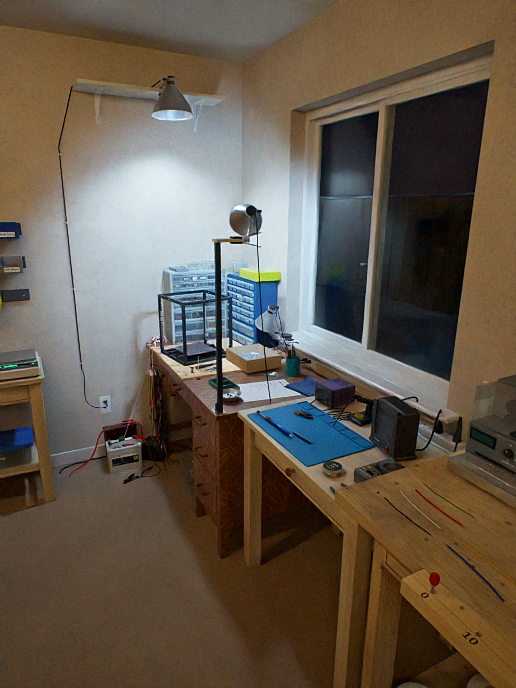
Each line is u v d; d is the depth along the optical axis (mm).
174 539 2303
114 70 2544
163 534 2338
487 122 1451
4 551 2214
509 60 1366
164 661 1683
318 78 2186
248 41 2471
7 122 2386
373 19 1829
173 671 1647
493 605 833
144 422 3153
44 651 1717
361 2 1876
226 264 3131
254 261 3014
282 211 2624
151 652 1717
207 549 2237
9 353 2525
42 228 2580
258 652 1720
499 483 1192
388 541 1009
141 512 2505
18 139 2425
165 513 2499
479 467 1261
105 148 2621
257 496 2025
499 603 838
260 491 2025
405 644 1756
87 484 2755
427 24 1606
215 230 3036
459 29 1499
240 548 2245
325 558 2185
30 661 1679
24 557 2177
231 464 2078
